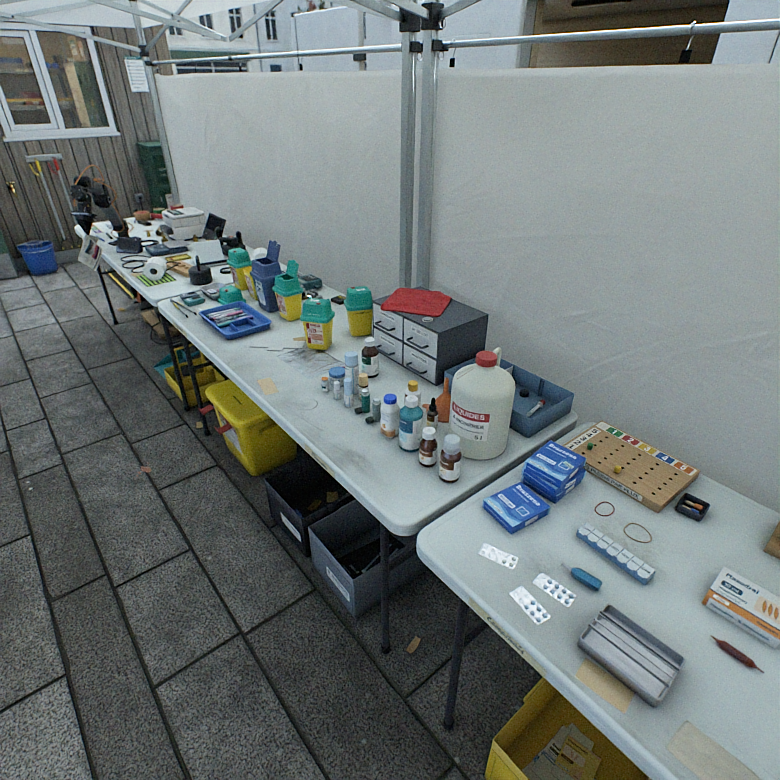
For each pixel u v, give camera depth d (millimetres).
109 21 3454
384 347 1885
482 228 1788
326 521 1911
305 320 1869
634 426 1586
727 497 1263
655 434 1539
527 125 1524
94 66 4701
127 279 2688
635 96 1267
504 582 1049
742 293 1231
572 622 972
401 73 1847
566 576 1062
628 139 1313
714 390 1359
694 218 1257
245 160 3052
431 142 1786
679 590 1033
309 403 1626
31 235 4924
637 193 1341
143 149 5083
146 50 3579
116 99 4906
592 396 1669
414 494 1271
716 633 953
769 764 771
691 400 1417
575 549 1123
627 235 1400
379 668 1635
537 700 1417
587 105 1367
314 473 2267
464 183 1782
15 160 4617
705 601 1000
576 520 1196
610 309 1514
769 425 1282
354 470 1348
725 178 1179
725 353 1306
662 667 894
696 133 1193
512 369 1709
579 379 1685
